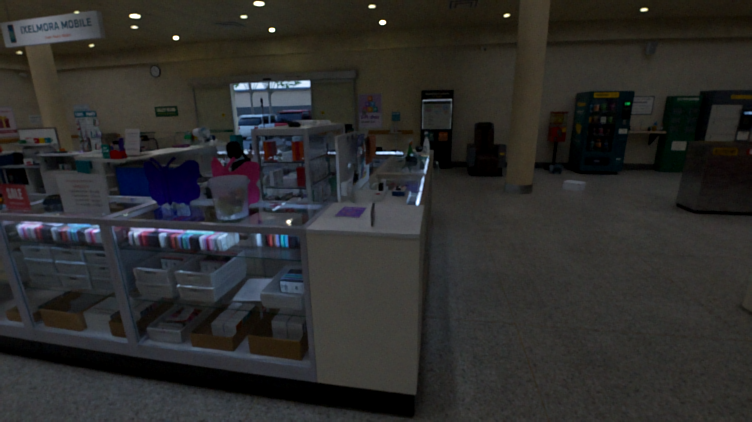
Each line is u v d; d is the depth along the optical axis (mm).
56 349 2130
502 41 8170
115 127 10894
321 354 1708
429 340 2332
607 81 8109
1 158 5786
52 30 5078
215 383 1944
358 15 7203
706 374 1948
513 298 2824
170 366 1974
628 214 4952
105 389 1936
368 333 1624
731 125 7446
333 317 1636
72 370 2082
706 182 4784
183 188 1945
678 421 1659
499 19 7670
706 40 7517
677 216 4816
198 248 1751
